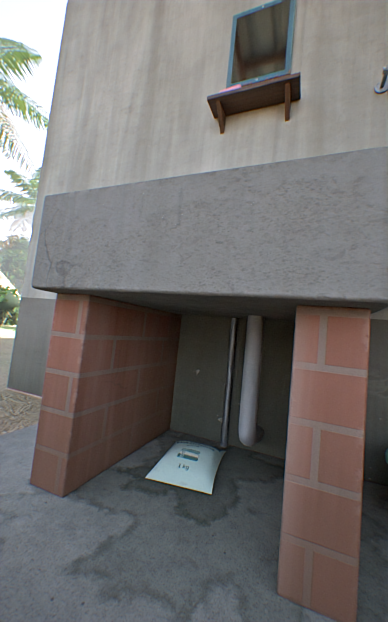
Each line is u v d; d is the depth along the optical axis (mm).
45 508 498
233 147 986
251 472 705
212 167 1010
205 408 915
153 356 816
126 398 703
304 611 355
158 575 386
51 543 422
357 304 350
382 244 321
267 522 519
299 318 402
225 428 849
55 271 522
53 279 521
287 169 373
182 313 898
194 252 413
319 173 357
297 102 915
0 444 722
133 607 338
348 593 343
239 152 975
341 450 363
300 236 357
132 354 715
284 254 362
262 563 424
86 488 569
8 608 323
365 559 452
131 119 1189
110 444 654
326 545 357
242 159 967
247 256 381
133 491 575
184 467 635
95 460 609
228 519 517
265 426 836
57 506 506
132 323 707
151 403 822
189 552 431
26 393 1241
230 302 464
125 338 683
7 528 443
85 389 568
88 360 570
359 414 360
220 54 1053
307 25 933
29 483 567
